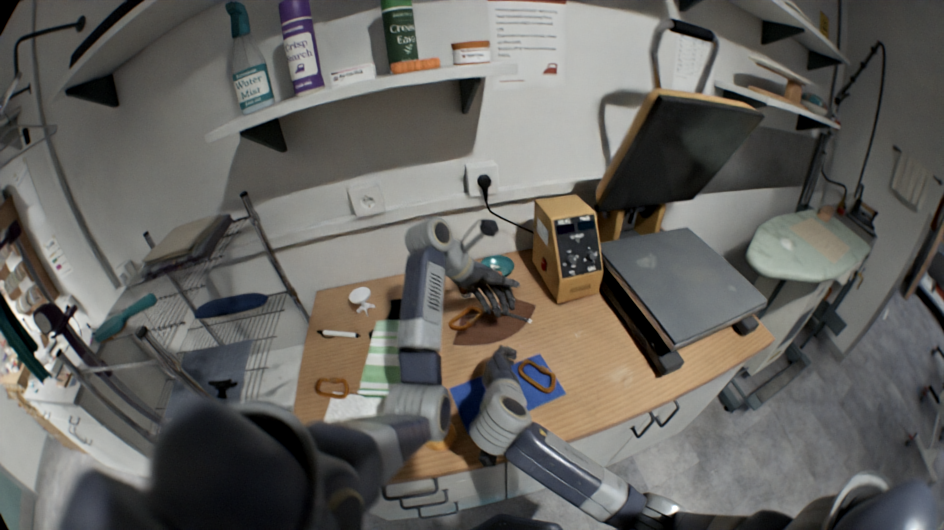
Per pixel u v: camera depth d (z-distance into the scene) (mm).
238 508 90
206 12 379
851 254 752
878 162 741
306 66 465
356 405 639
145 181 559
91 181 451
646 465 1119
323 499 150
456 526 1007
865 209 925
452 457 546
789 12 412
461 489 753
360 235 891
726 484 946
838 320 1172
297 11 389
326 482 161
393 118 710
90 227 523
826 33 607
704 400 877
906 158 499
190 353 675
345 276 966
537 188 903
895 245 725
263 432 133
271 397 861
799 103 733
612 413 588
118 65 310
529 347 745
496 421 373
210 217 611
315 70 483
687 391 605
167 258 506
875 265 900
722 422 1188
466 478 682
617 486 332
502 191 885
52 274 488
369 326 829
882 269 845
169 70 422
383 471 255
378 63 614
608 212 882
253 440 119
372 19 542
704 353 666
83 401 455
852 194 1005
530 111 775
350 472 193
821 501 102
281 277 835
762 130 945
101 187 484
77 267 557
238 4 326
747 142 973
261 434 128
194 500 79
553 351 730
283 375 932
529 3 585
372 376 686
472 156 824
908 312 1207
